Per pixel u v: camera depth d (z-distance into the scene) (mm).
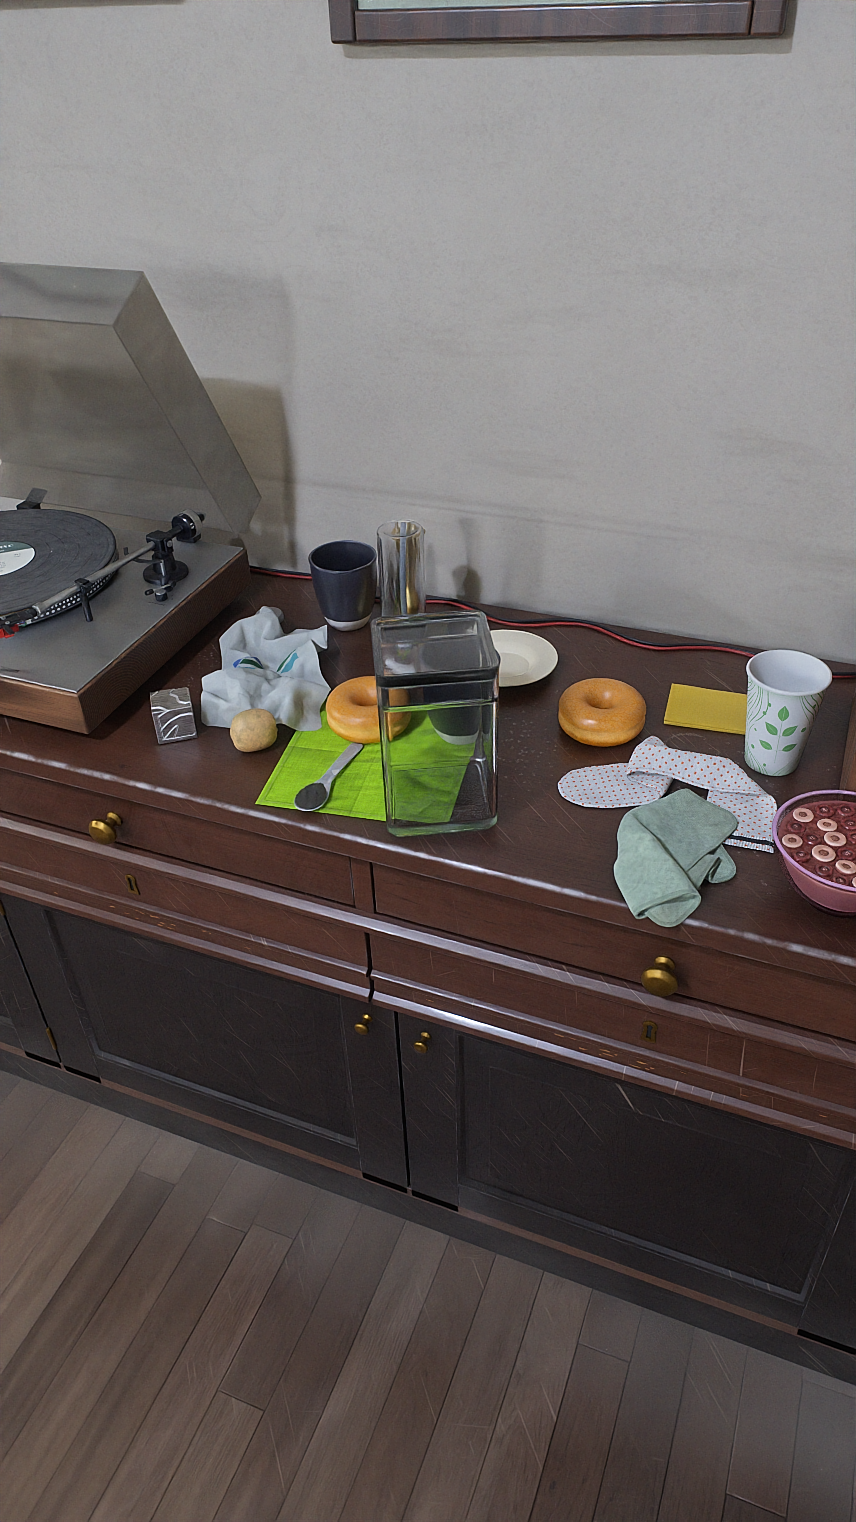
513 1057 1290
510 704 1203
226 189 1226
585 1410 1406
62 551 1339
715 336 1117
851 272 1036
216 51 1143
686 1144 1251
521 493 1305
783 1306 1366
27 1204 1670
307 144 1163
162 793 1107
